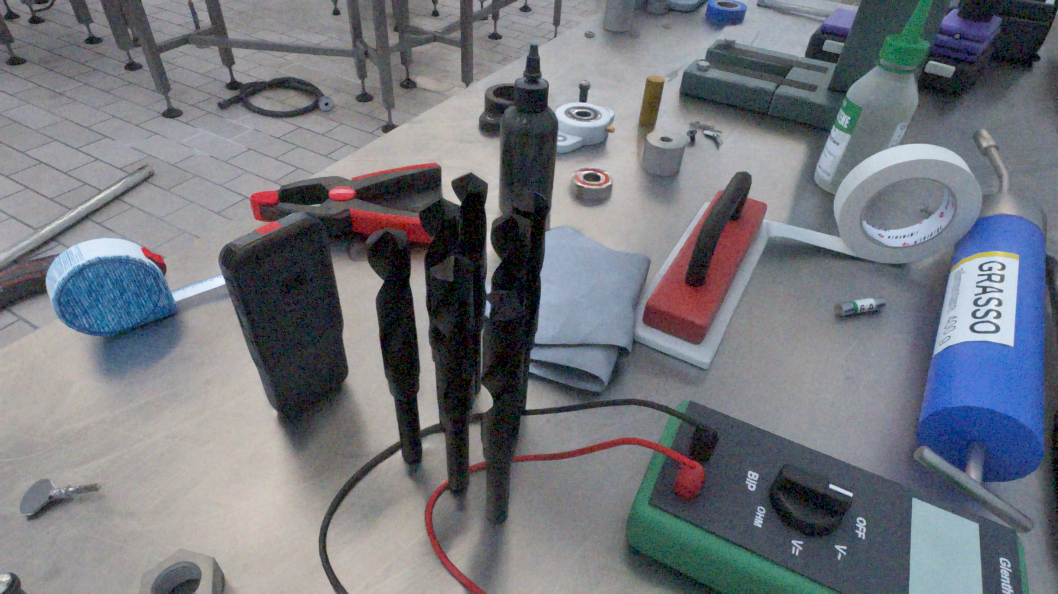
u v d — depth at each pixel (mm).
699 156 648
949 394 350
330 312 349
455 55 3307
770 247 529
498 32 3615
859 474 312
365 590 298
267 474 343
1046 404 409
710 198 585
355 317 440
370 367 405
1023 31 879
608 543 321
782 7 1054
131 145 2417
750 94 729
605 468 355
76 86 2789
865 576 272
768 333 448
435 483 343
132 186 2183
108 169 2276
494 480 299
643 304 453
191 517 322
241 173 2301
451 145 642
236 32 3404
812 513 285
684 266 454
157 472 341
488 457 286
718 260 461
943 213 493
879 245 509
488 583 303
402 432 335
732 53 803
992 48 838
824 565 275
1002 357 360
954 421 345
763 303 473
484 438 277
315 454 354
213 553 308
